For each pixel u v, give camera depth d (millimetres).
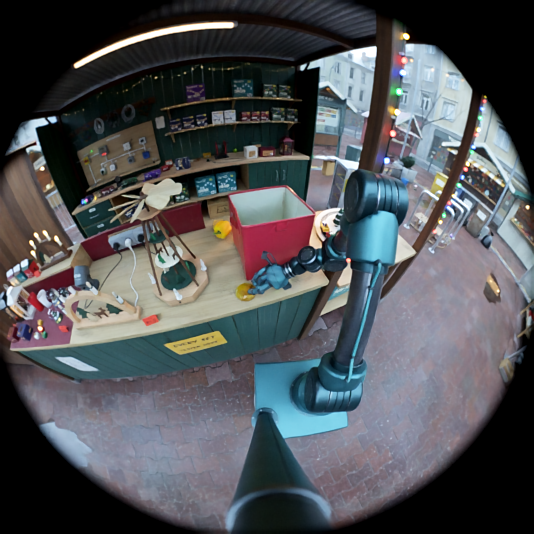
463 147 453
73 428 556
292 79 1581
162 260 600
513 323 935
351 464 651
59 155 999
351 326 305
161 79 1150
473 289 1591
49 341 451
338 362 318
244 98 1526
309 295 859
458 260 2038
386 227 252
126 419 829
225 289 740
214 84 1427
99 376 914
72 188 1368
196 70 1218
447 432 541
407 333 1349
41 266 584
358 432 834
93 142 1287
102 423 728
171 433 838
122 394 972
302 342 1396
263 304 708
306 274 793
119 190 1552
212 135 1922
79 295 445
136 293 705
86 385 920
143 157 1714
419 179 5229
